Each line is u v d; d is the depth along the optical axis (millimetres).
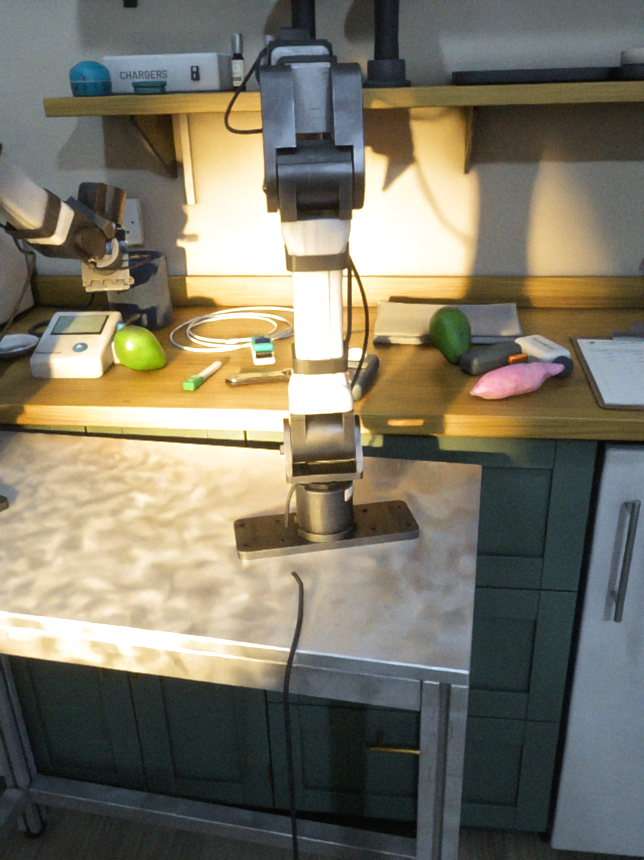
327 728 1329
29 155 1496
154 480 977
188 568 799
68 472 1004
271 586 767
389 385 1137
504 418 1025
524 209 1425
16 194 970
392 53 1194
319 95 704
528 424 1024
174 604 745
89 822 1507
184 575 788
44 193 1012
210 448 1057
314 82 698
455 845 739
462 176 1414
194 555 820
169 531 866
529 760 1302
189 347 1325
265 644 688
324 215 723
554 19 1292
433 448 1082
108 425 1105
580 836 1358
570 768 1295
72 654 746
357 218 1469
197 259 1542
